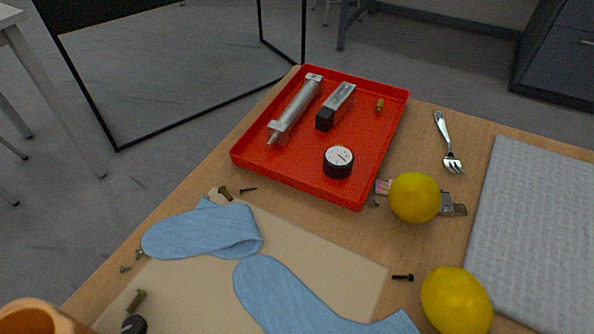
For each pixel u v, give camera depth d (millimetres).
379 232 416
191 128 1809
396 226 422
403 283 373
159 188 1537
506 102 1957
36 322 281
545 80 1840
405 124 550
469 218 430
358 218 430
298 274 380
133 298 362
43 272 1270
